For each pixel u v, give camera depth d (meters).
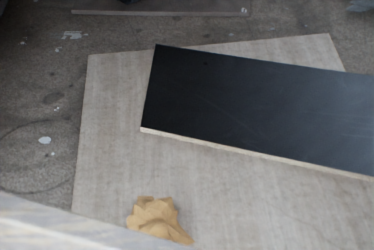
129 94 0.776
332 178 0.626
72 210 0.631
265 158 0.657
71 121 0.768
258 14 0.916
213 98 0.736
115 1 0.979
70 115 0.778
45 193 0.675
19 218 0.285
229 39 0.873
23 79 0.852
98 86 0.796
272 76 0.757
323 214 0.591
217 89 0.749
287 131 0.676
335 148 0.647
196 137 0.685
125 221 0.611
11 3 1.028
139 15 0.954
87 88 0.795
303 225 0.584
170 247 0.317
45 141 0.744
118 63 0.833
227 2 0.937
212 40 0.876
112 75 0.812
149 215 0.566
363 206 0.594
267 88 0.739
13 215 0.285
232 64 0.786
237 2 0.933
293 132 0.674
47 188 0.680
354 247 0.559
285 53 0.806
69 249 0.299
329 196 0.608
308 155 0.643
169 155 0.679
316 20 0.884
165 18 0.938
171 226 0.580
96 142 0.710
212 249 0.573
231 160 0.662
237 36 0.877
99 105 0.765
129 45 0.891
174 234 0.574
